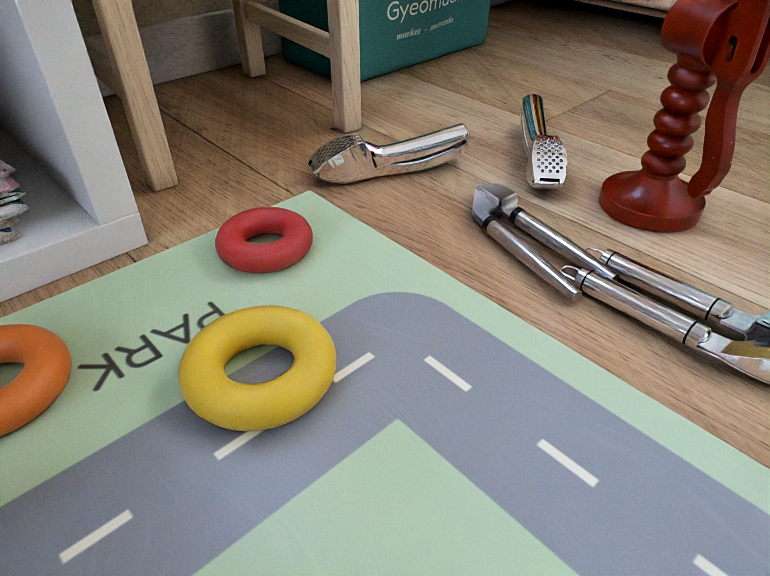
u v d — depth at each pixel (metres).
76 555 0.310
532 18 1.190
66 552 0.312
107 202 0.508
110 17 0.522
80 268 0.520
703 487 0.342
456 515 0.327
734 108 0.495
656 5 0.988
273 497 0.336
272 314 0.417
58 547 0.314
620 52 1.014
